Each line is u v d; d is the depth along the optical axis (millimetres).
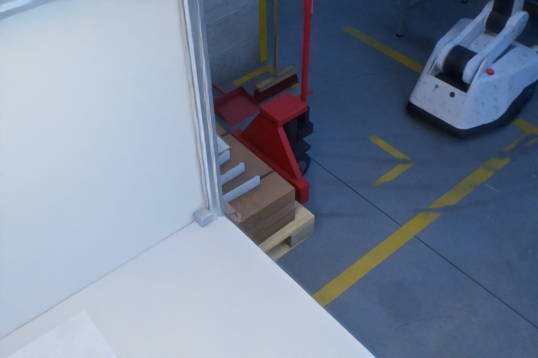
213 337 1453
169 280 1572
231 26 3469
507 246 2764
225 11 3373
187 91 1405
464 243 2779
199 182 1631
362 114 3448
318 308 1506
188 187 1612
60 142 1245
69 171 1305
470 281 2631
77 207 1381
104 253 1536
